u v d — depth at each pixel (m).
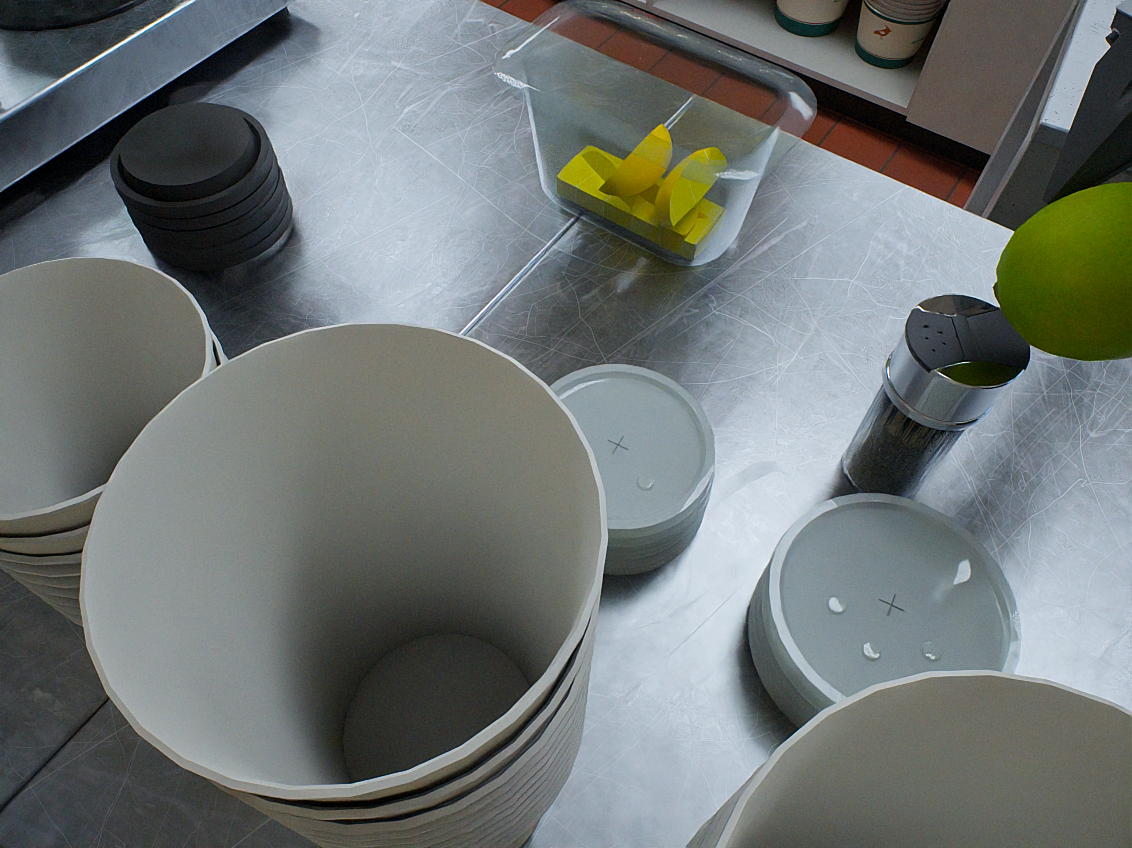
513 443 0.189
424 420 0.197
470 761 0.144
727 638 0.411
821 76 1.918
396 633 0.281
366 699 0.279
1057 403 0.488
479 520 0.226
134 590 0.158
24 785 0.374
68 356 0.288
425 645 0.289
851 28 2.008
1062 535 0.443
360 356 0.180
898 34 1.843
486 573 0.249
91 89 0.564
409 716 0.276
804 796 0.193
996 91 1.698
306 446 0.196
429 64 0.648
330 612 0.246
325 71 0.641
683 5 2.049
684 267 0.540
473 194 0.573
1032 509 0.451
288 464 0.197
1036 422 0.480
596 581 0.145
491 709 0.278
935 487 0.457
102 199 0.565
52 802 0.368
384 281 0.530
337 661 0.261
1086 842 0.171
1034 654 0.409
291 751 0.216
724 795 0.373
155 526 0.166
